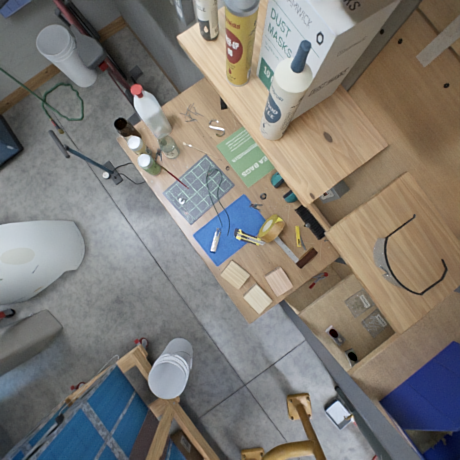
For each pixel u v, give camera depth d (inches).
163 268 69.46
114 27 71.09
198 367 68.09
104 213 70.26
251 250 34.35
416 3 10.00
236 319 68.72
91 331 68.63
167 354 57.95
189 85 54.54
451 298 18.44
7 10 49.46
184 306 68.93
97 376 61.31
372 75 14.35
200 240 34.31
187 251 69.68
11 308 68.98
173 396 54.51
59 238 60.81
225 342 68.41
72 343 68.48
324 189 16.49
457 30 9.28
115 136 71.37
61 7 40.61
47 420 47.47
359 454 66.73
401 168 17.05
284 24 11.35
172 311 68.87
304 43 9.04
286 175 16.55
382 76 13.82
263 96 16.82
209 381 67.89
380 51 13.17
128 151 35.08
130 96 45.49
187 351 63.44
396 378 18.15
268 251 34.34
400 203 16.44
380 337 32.17
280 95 11.40
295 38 11.31
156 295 69.09
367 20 9.53
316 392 67.66
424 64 11.27
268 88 16.56
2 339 52.21
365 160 16.59
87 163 71.08
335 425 65.48
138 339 68.50
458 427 13.25
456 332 18.31
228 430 67.21
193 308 68.90
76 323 68.75
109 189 70.60
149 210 70.27
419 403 15.96
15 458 38.75
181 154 35.04
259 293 32.58
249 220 34.43
